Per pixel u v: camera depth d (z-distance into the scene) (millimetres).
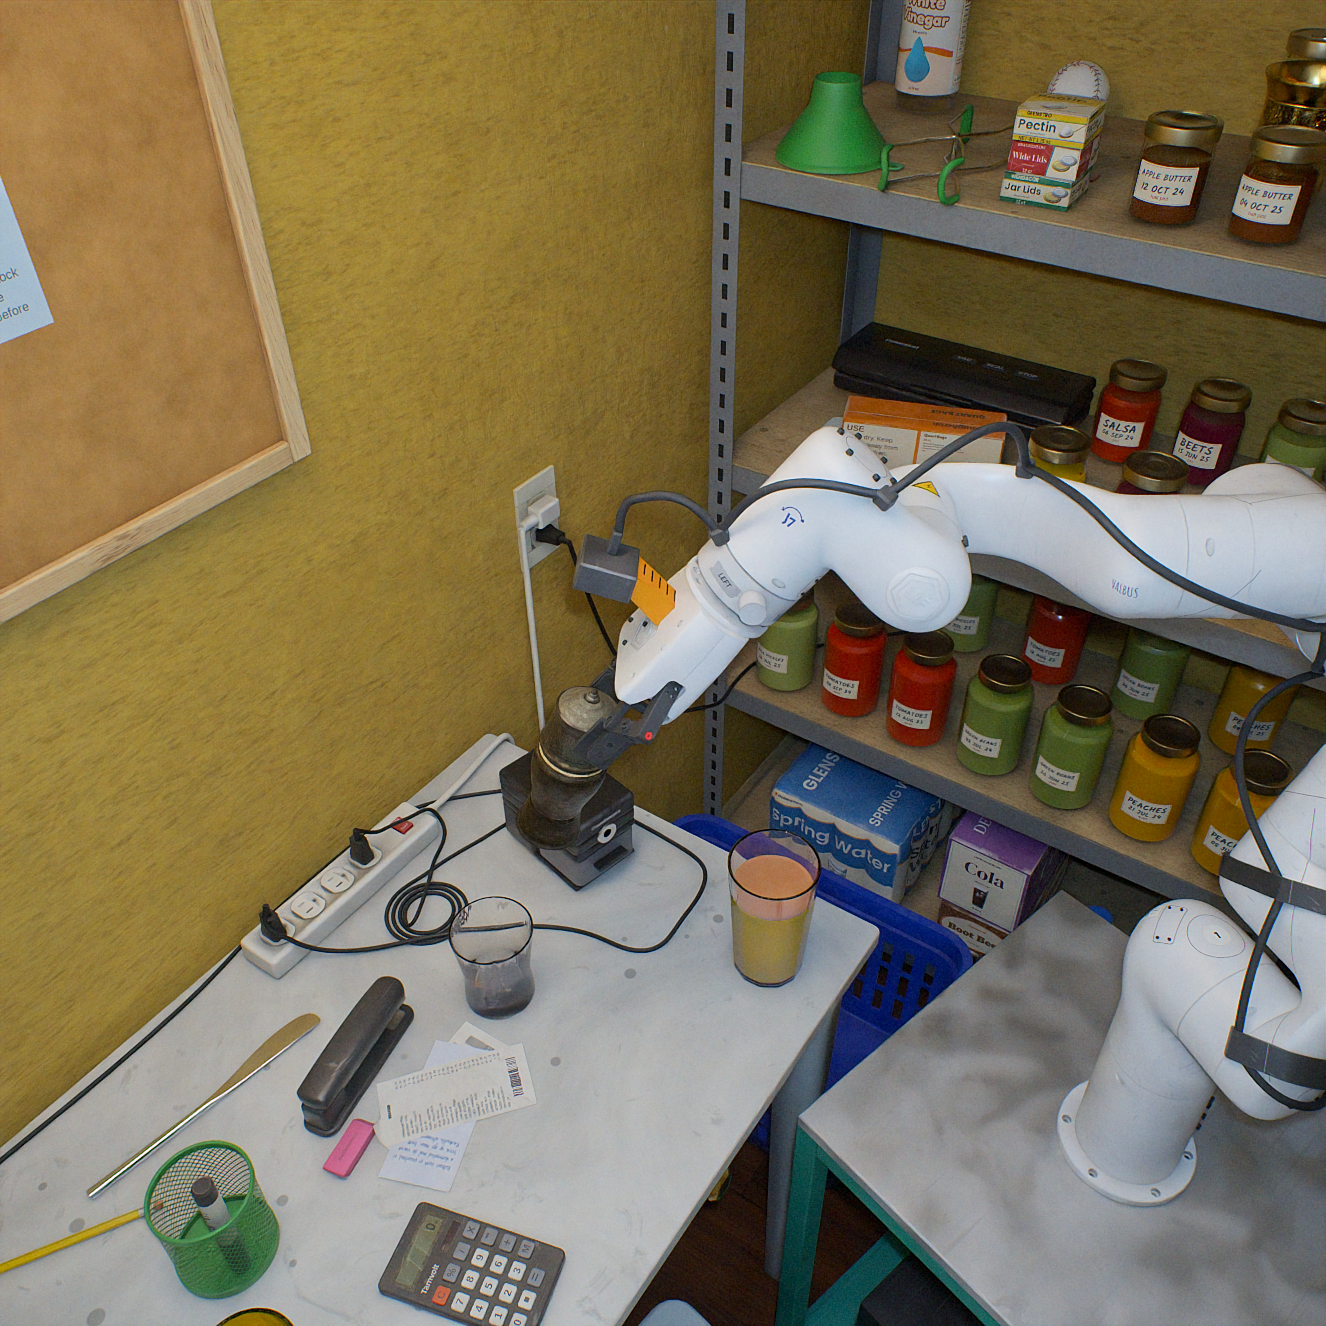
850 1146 1150
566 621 1575
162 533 971
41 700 959
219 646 1093
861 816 1973
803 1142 1191
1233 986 919
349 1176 1045
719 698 1951
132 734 1047
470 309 1210
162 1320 956
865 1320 1447
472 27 1081
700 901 1274
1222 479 877
